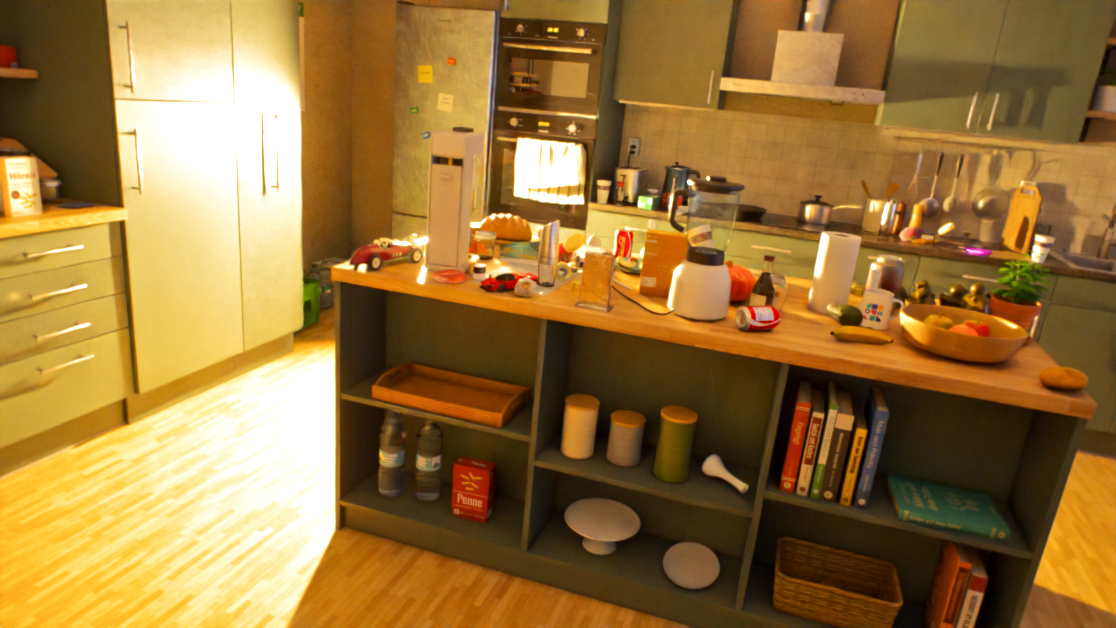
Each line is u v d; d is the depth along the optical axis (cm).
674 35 394.6
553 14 387.0
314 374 373.7
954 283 360.2
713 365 220.5
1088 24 338.1
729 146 433.0
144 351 297.2
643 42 400.4
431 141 214.8
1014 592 187.4
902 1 372.0
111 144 270.4
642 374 228.3
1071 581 258.8
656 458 213.4
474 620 212.3
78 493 254.8
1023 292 205.5
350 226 527.0
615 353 229.3
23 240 244.3
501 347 241.2
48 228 247.6
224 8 305.3
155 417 313.5
